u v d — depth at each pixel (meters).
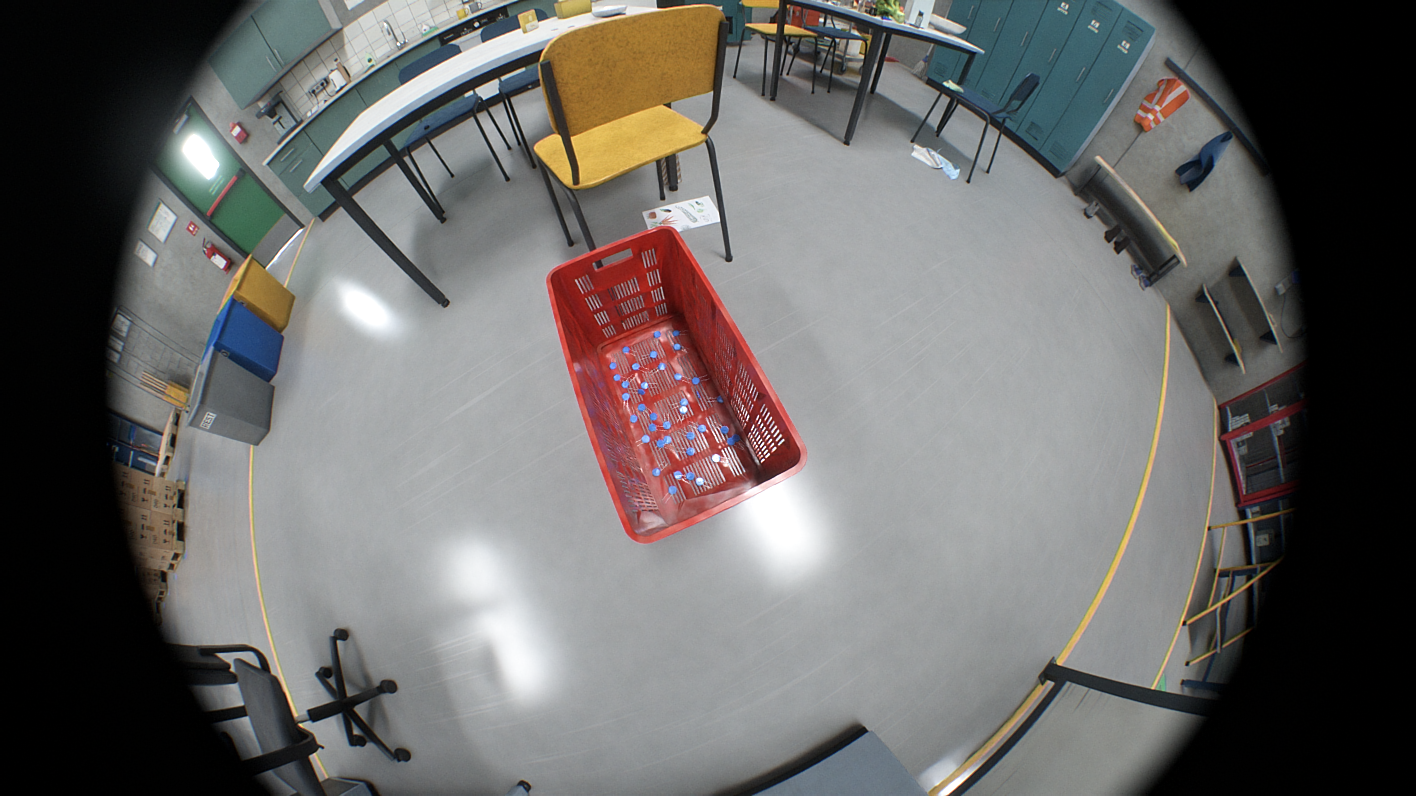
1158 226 0.951
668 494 0.815
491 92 1.864
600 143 0.703
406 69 0.791
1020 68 1.297
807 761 0.510
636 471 0.746
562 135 0.472
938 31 1.006
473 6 1.168
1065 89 1.071
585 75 0.395
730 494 0.804
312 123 0.942
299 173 1.127
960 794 0.308
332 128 1.117
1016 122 1.696
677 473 0.831
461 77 0.483
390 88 1.249
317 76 0.810
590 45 0.348
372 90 1.150
